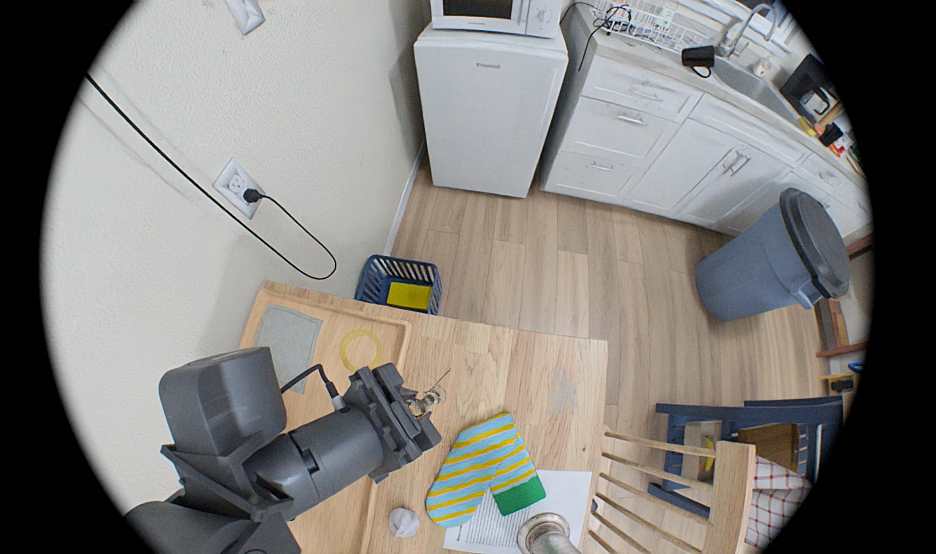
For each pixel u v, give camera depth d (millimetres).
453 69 815
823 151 532
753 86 771
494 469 349
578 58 846
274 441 132
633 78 710
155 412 252
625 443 944
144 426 227
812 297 580
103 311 185
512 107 924
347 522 318
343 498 336
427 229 1410
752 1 1644
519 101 892
